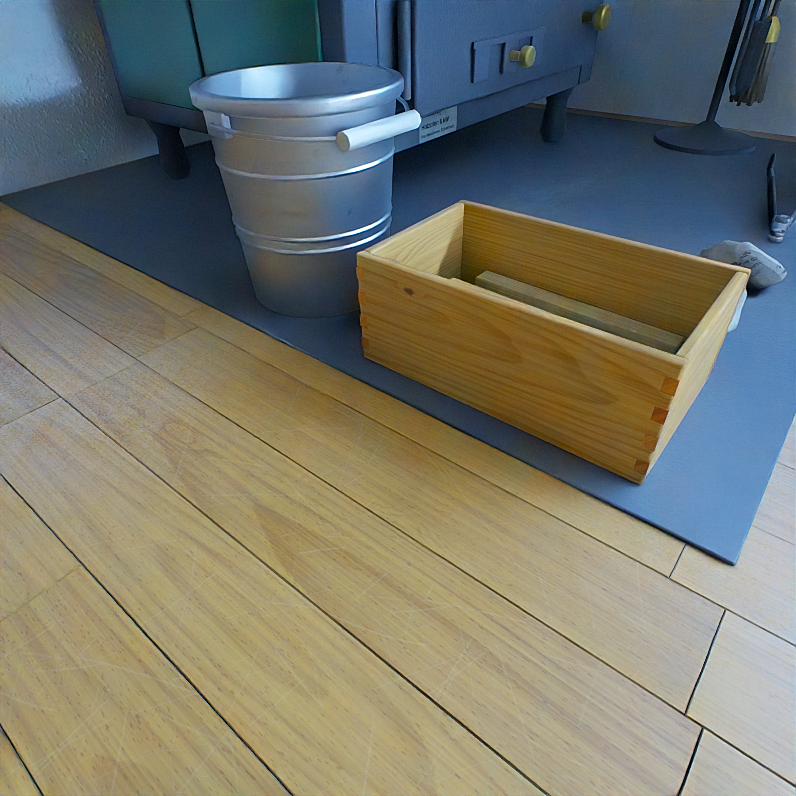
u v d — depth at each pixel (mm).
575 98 1256
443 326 417
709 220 728
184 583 329
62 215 800
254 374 492
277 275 531
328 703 274
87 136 951
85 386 484
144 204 827
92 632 306
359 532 355
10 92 847
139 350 526
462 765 252
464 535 351
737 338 510
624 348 331
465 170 917
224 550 347
